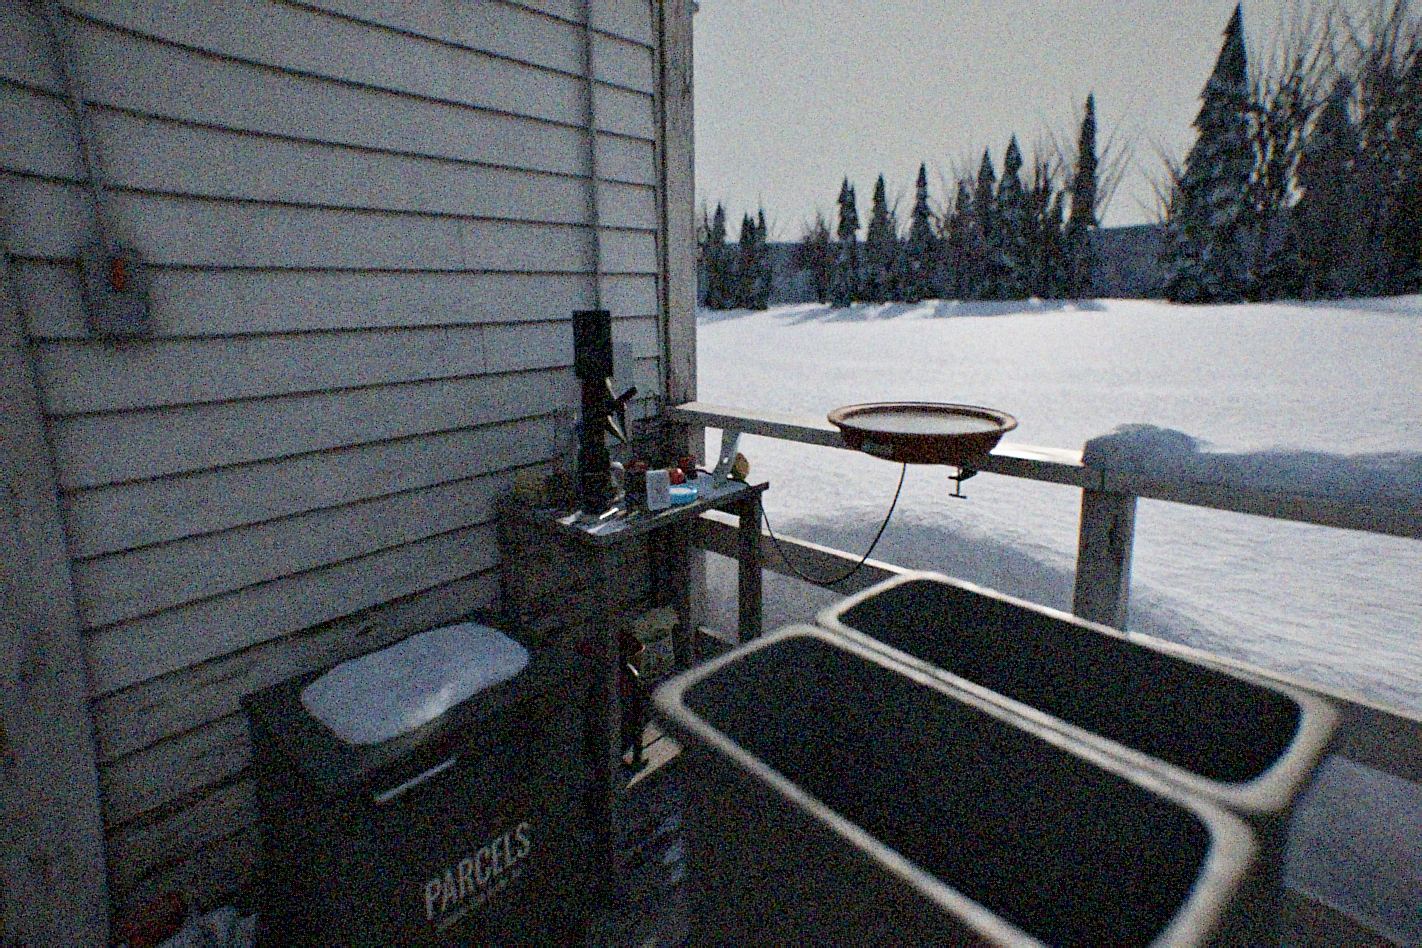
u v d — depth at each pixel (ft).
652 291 7.898
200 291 4.958
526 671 5.304
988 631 3.581
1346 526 4.398
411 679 5.006
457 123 6.133
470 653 5.250
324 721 4.747
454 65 6.063
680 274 8.059
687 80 7.855
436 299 6.132
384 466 5.961
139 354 4.771
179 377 4.915
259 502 5.327
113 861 4.982
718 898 2.599
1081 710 3.300
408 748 4.469
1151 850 2.242
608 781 6.090
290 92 5.229
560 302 7.028
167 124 4.781
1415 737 4.509
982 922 1.768
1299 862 5.350
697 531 8.208
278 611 5.494
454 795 4.796
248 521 5.281
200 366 4.995
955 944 1.799
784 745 3.197
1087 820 2.384
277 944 5.243
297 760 4.394
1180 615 6.441
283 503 5.439
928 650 3.809
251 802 5.498
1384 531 4.314
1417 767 4.527
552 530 6.217
